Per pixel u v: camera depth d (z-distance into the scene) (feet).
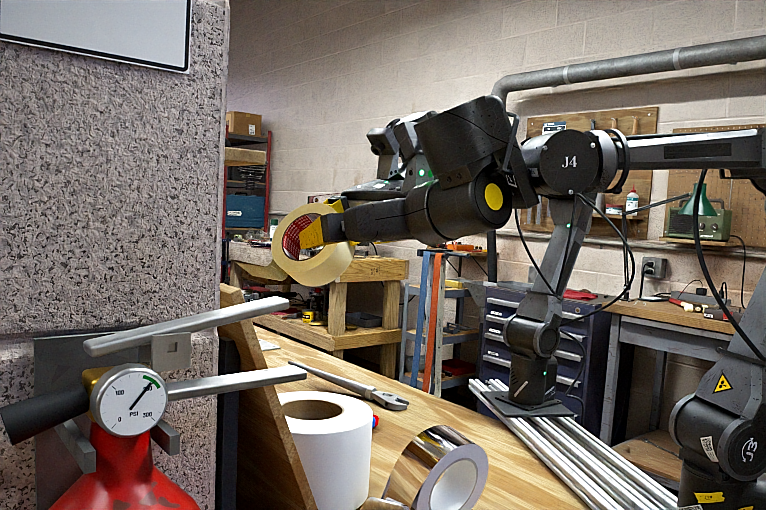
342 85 16.911
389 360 14.122
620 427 10.323
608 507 2.294
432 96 14.157
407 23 14.785
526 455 2.936
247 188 19.428
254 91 20.918
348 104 16.706
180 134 1.142
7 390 0.995
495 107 1.627
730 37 9.103
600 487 2.618
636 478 2.584
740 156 1.785
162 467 1.188
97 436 0.919
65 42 0.992
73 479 1.066
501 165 1.716
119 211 1.085
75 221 1.038
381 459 2.796
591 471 2.710
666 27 9.868
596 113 10.829
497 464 2.811
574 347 9.605
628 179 10.382
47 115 0.992
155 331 0.959
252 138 19.365
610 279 10.744
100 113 1.045
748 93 8.927
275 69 19.783
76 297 1.053
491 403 3.485
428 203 1.739
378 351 15.853
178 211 1.156
